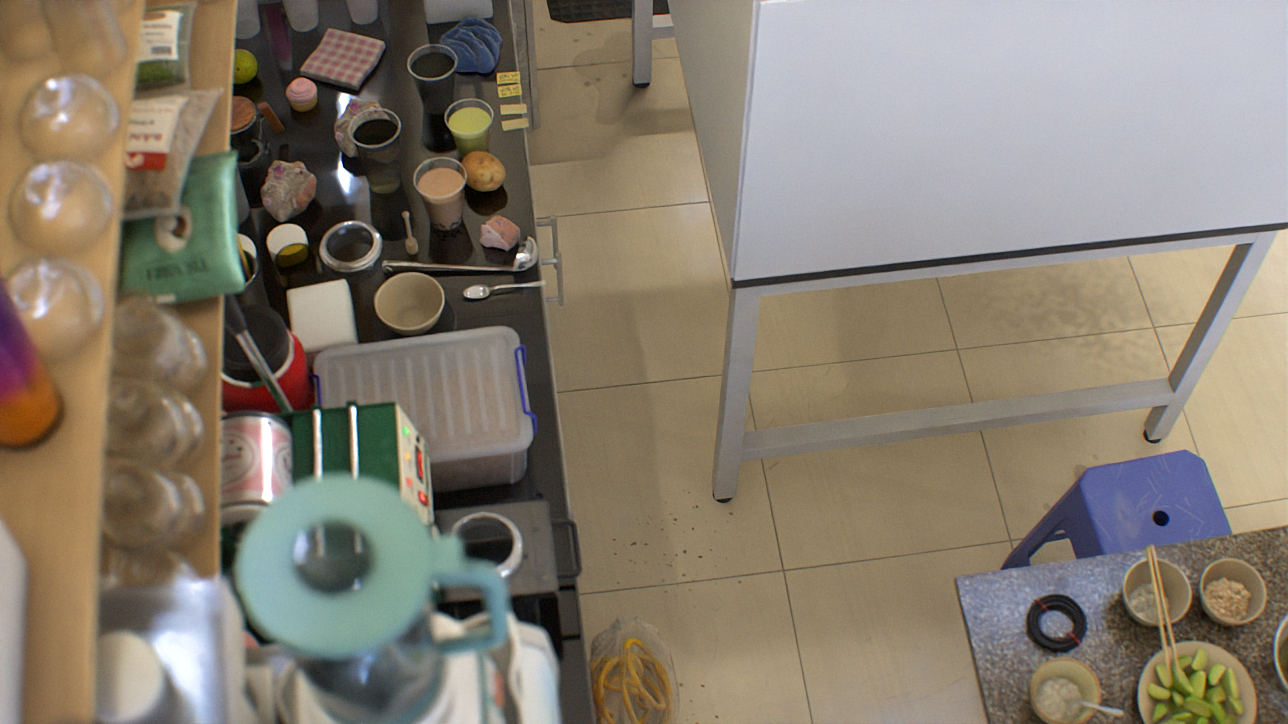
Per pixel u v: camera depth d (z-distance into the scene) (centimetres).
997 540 328.9
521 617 238.6
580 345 357.8
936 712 307.1
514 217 283.6
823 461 340.4
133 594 129.4
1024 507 333.3
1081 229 263.7
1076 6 216.1
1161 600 233.7
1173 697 228.5
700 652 315.3
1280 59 231.0
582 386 351.6
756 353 356.4
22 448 123.5
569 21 416.1
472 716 131.0
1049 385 351.0
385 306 260.7
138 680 117.8
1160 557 244.9
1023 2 214.3
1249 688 229.3
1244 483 335.7
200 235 185.8
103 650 119.2
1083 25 219.7
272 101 300.6
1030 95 231.8
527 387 263.2
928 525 331.2
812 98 226.4
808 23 213.0
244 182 289.0
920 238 259.7
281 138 295.1
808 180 242.6
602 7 419.0
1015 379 352.0
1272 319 361.2
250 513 197.5
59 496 121.5
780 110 227.8
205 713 124.8
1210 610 232.9
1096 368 353.5
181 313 185.1
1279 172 256.9
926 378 352.3
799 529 331.0
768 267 260.9
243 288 184.2
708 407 348.3
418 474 215.8
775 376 352.8
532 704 147.4
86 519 120.3
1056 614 239.7
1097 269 369.7
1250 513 331.4
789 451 319.3
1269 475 336.8
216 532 168.5
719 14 239.9
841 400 349.1
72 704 111.4
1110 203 258.3
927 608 320.2
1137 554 245.3
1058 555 326.6
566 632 238.1
